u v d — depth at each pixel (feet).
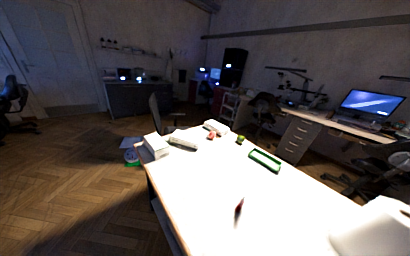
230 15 11.008
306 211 1.917
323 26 5.473
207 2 10.659
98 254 3.073
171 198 1.836
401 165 3.847
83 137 7.026
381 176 4.459
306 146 6.269
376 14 5.648
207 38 10.710
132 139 5.838
